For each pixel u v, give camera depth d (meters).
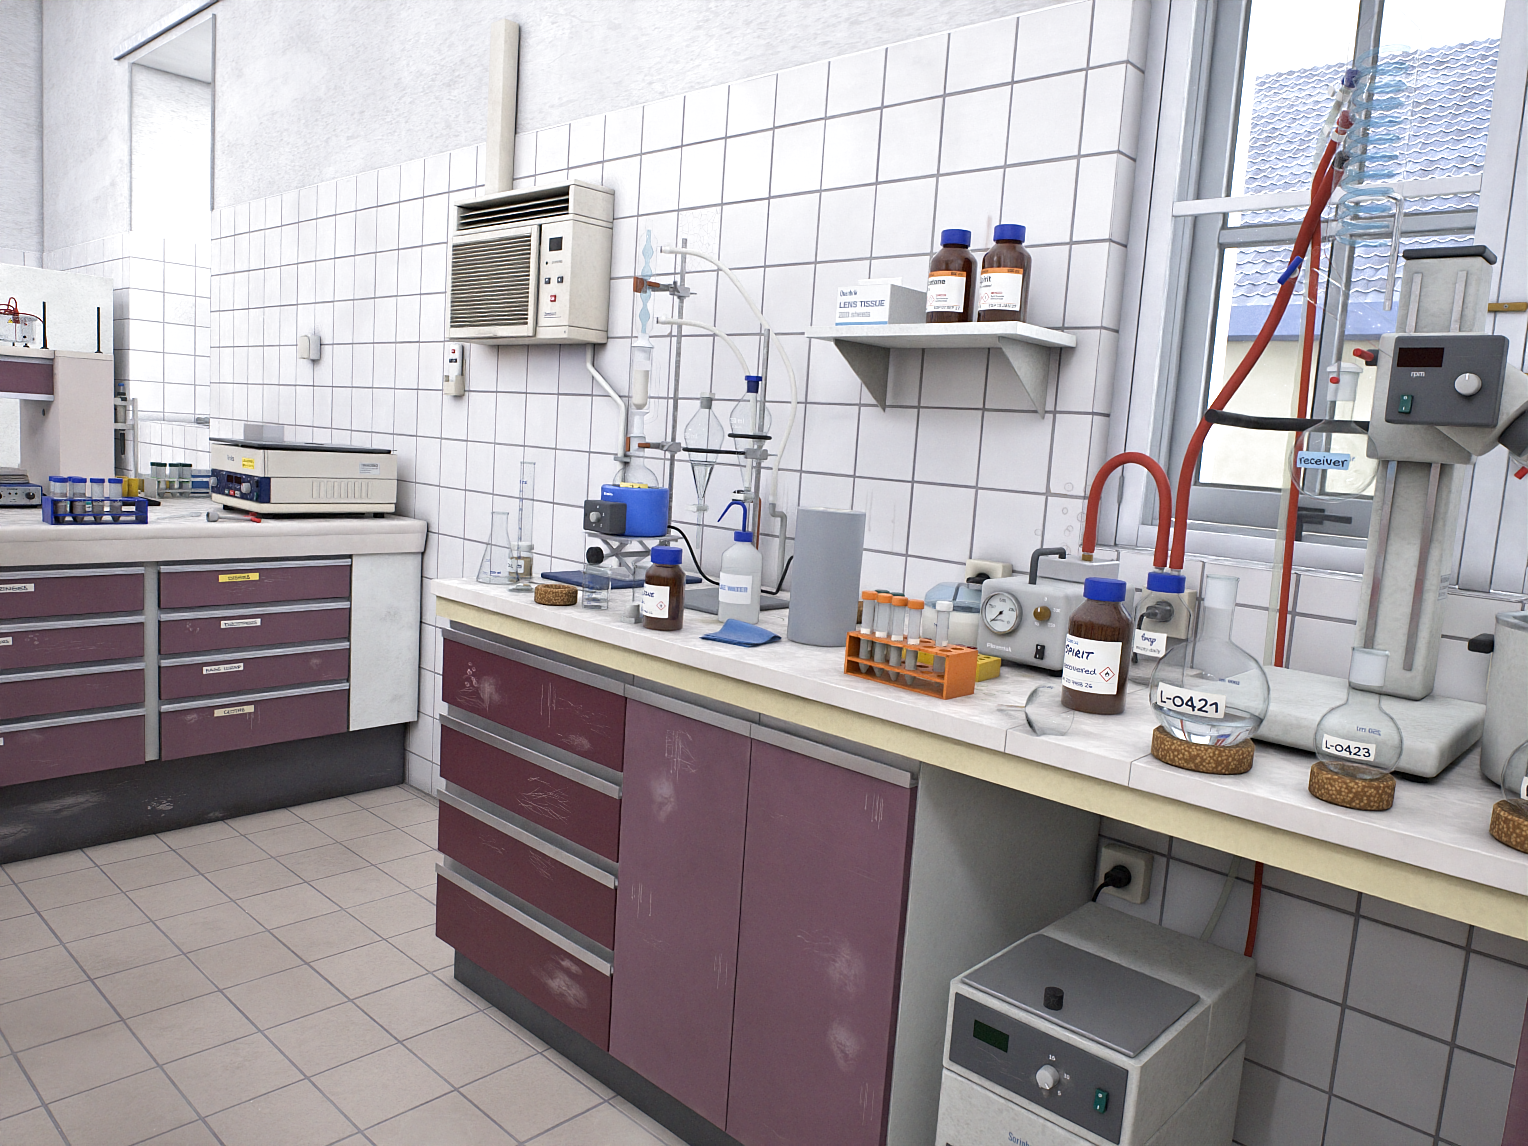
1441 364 1.206
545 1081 2.040
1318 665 1.681
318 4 3.834
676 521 2.670
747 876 1.683
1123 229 1.908
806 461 2.374
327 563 3.247
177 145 5.366
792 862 1.617
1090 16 1.882
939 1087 1.631
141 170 5.264
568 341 2.832
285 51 4.029
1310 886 1.704
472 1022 2.224
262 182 4.213
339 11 3.731
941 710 1.398
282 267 4.105
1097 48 1.876
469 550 3.308
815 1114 1.610
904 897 1.489
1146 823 1.221
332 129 3.802
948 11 2.084
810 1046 1.610
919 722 1.412
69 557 2.732
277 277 4.140
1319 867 1.097
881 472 2.237
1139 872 1.855
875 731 1.477
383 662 3.433
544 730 2.030
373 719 3.434
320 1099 1.937
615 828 1.900
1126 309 1.936
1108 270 1.886
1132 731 1.354
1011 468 2.032
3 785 2.702
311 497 3.248
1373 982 1.647
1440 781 1.216
